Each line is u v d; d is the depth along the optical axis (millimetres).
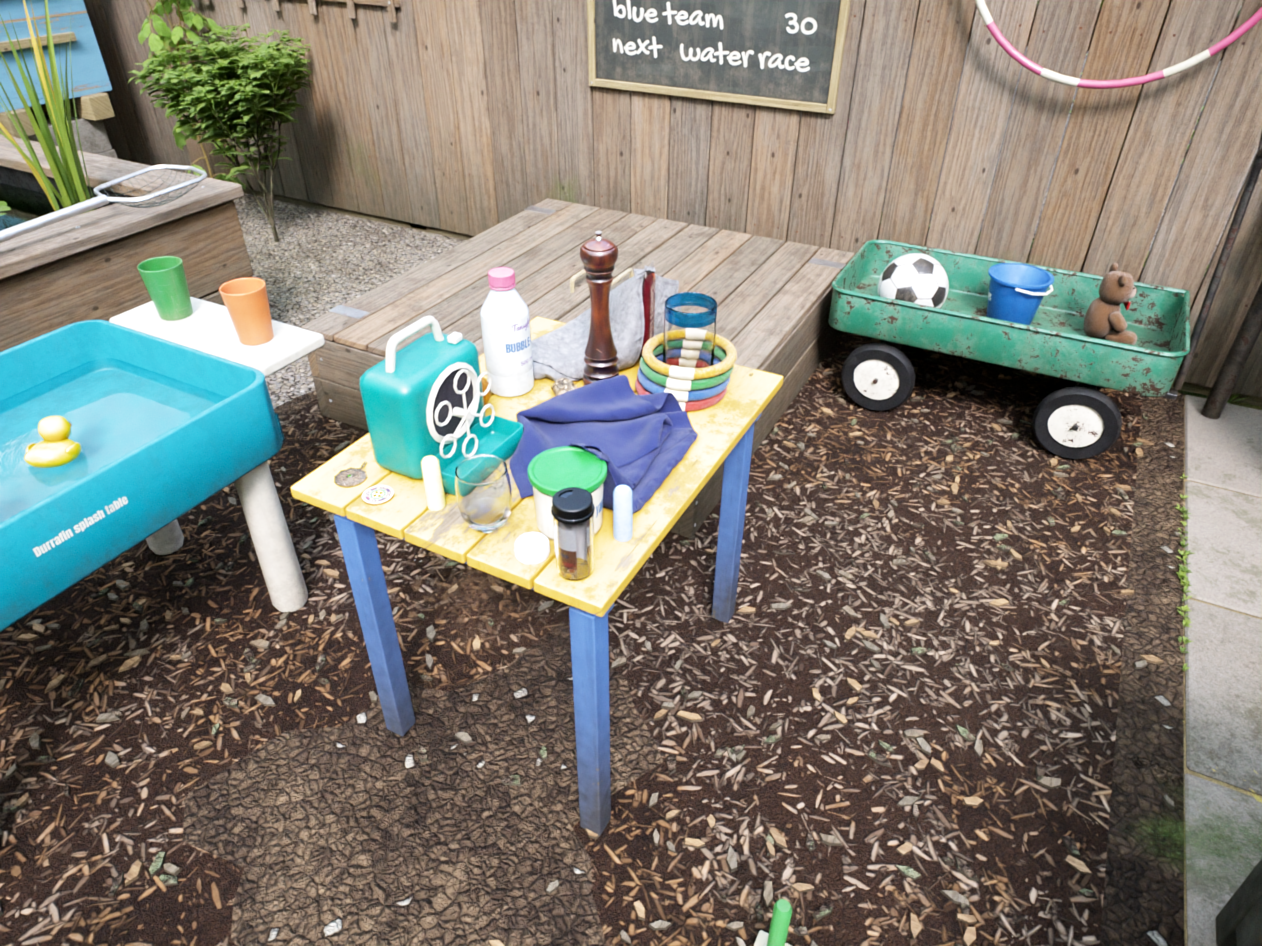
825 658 1574
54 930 1173
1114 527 1888
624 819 1308
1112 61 2064
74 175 2182
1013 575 1759
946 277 2167
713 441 1220
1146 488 2006
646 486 1107
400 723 1409
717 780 1364
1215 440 2171
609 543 1036
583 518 928
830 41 2326
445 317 2156
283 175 3597
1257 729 1446
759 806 1326
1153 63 2029
